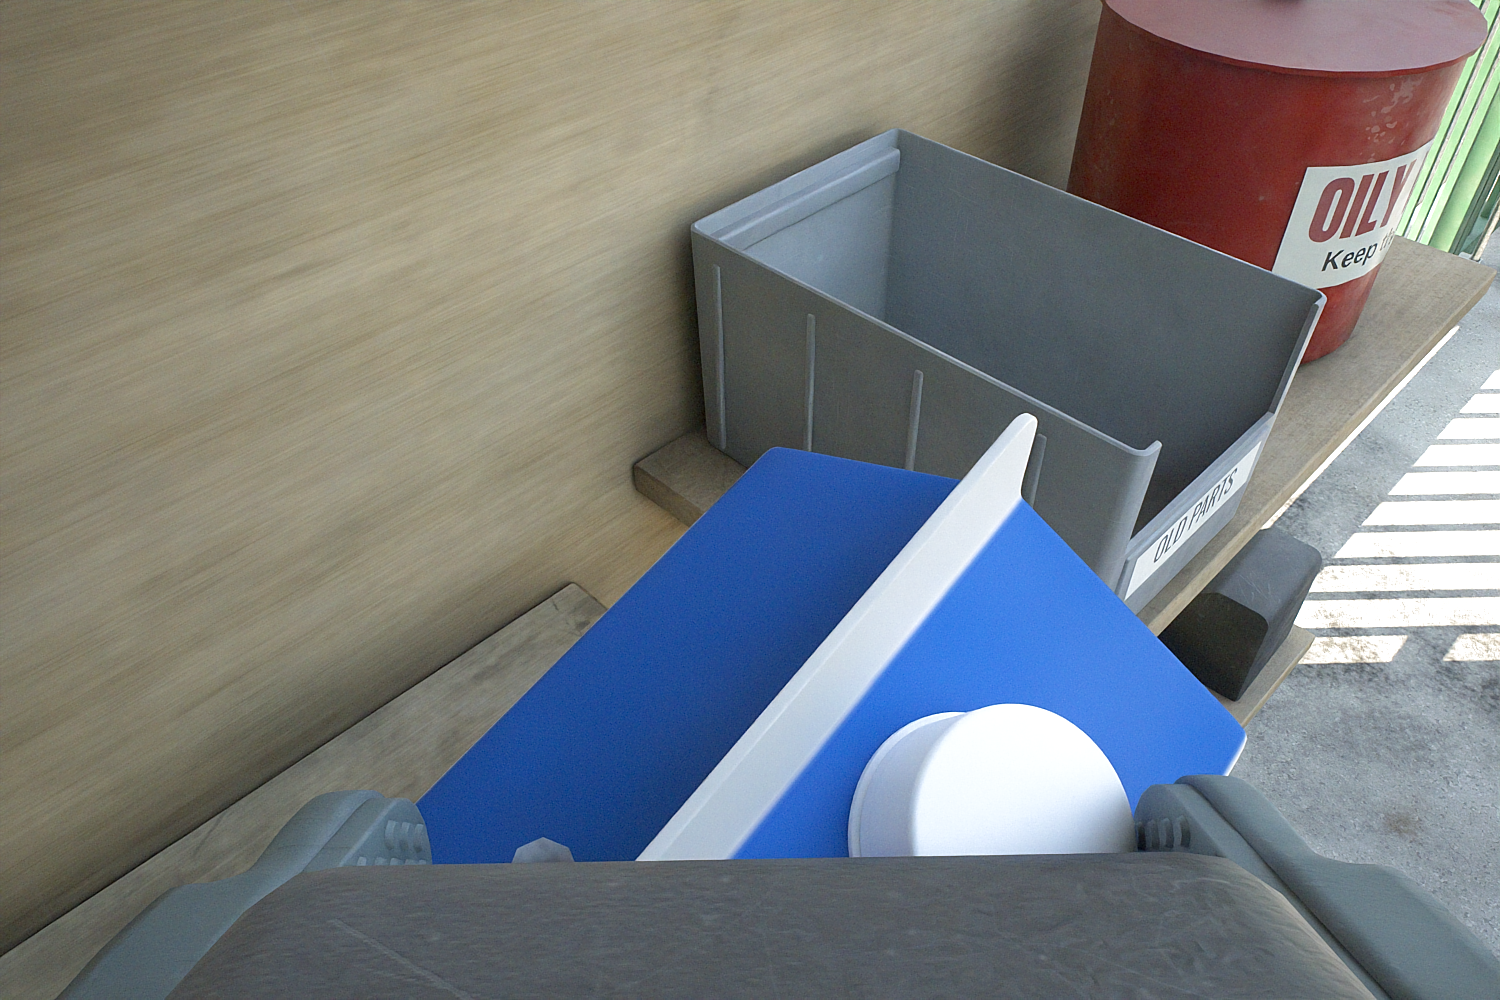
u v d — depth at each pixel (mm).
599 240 499
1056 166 768
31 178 328
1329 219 581
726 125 522
